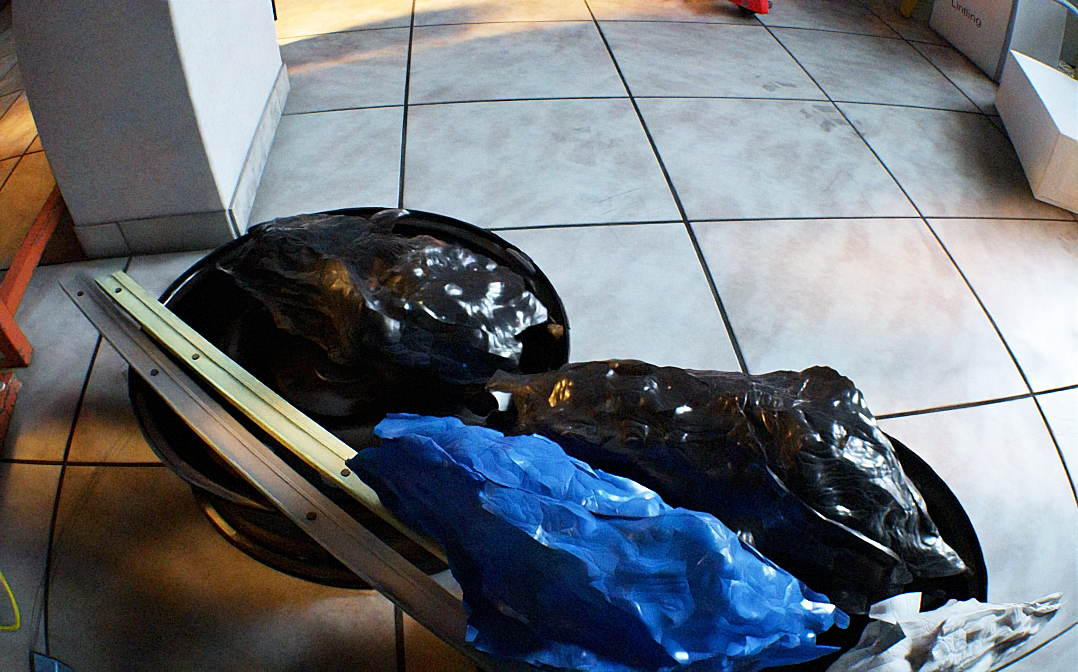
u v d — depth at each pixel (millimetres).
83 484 761
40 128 845
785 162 1232
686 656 394
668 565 408
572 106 1342
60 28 729
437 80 1412
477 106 1338
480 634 433
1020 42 1461
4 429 792
